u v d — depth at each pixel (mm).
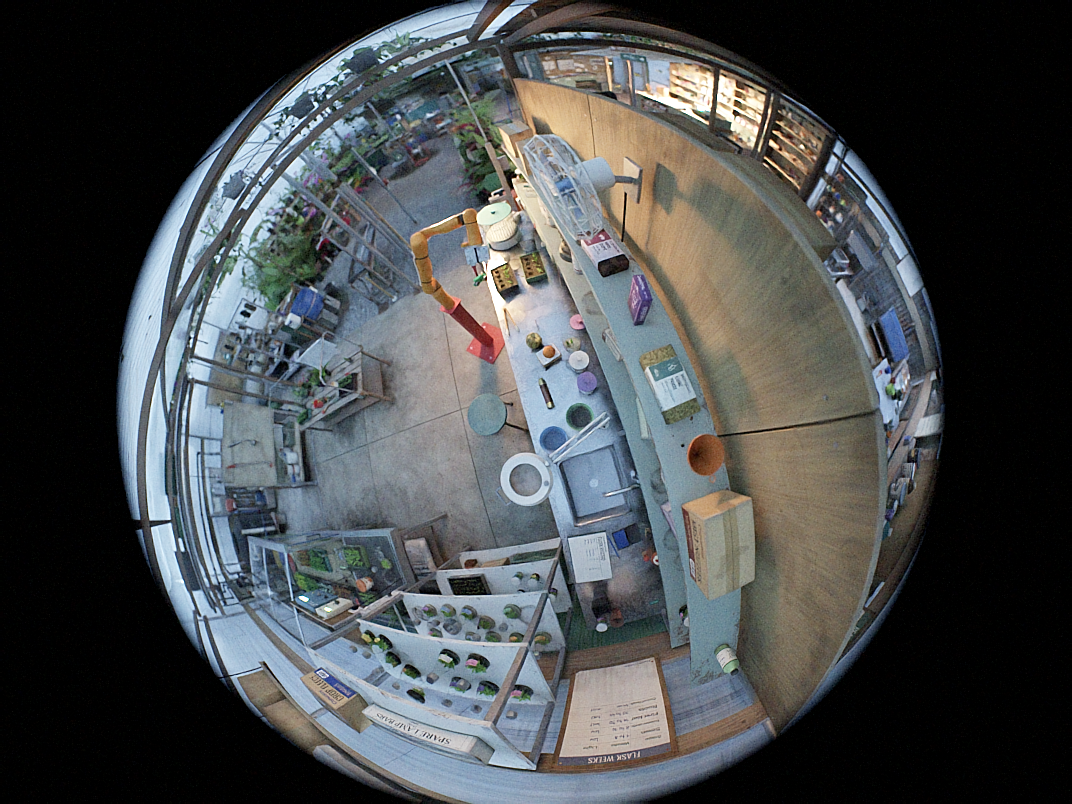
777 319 278
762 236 224
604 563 1135
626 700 471
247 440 1910
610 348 969
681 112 1568
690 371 615
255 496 2874
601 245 689
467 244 1108
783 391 315
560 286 1451
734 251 312
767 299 285
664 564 799
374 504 2566
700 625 467
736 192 217
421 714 289
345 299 3388
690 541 510
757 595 401
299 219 2756
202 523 1369
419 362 2682
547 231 1164
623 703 459
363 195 4469
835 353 166
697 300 524
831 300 144
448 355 2596
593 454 1396
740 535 390
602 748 234
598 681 645
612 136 416
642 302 544
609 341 928
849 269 1201
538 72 2791
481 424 1732
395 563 1515
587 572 1146
